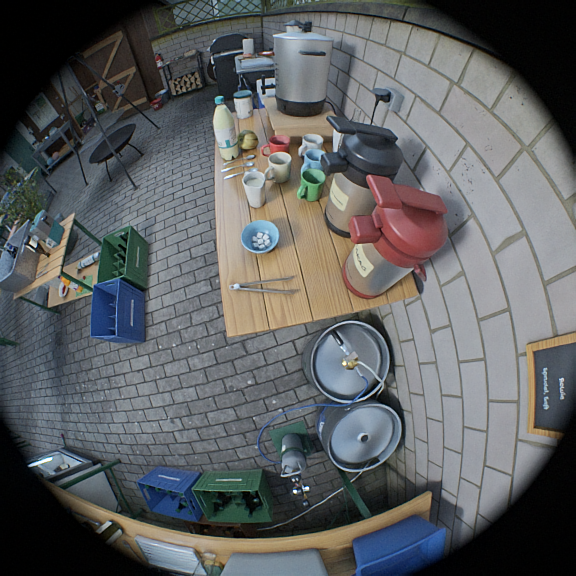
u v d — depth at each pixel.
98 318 1.097
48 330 1.255
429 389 0.670
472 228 0.406
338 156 0.438
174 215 1.635
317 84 0.597
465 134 0.305
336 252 0.678
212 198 1.682
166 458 1.033
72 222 0.884
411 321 0.790
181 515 0.652
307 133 0.800
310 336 1.349
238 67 1.165
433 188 0.515
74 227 1.649
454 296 0.526
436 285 0.609
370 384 0.940
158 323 1.357
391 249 0.374
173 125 2.156
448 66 0.211
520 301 0.274
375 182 0.284
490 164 0.273
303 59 0.473
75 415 1.021
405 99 0.445
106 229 1.612
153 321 1.357
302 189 0.658
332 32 0.526
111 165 1.961
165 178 1.786
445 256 0.542
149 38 1.189
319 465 1.071
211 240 1.556
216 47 1.363
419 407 0.734
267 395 1.231
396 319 0.912
